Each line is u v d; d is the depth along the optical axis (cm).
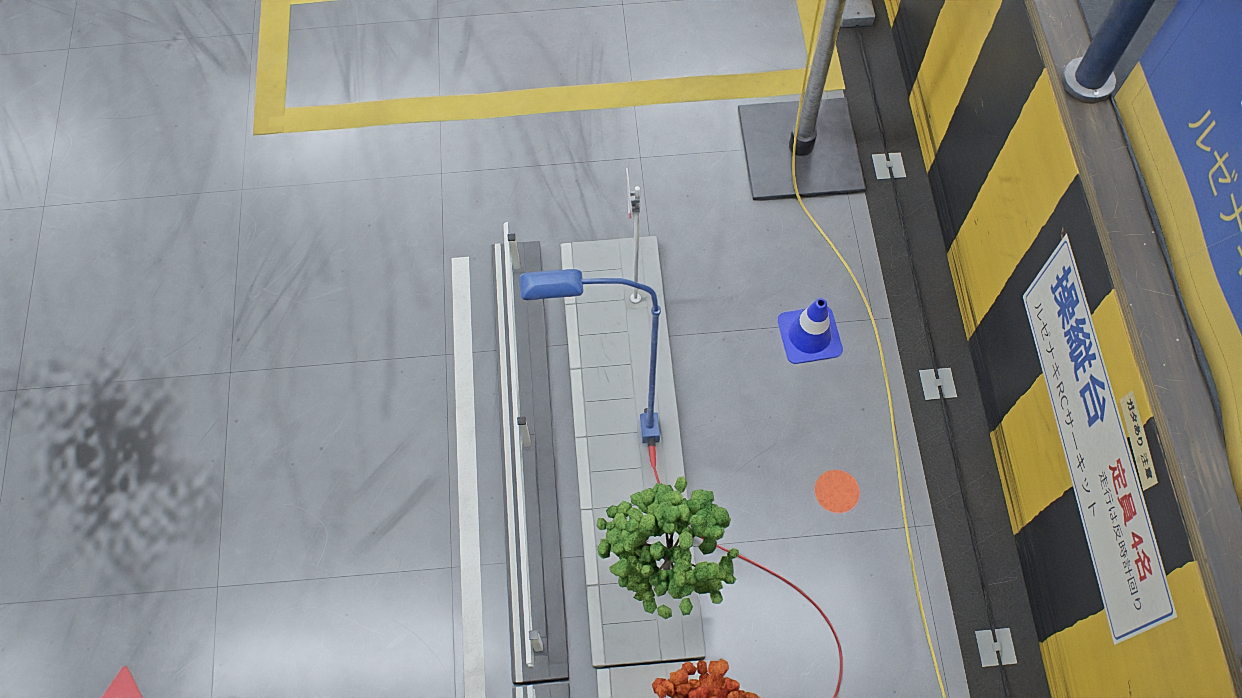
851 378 154.0
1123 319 110.4
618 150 170.2
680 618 138.8
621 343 154.6
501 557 144.0
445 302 159.6
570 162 169.3
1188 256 98.7
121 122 173.4
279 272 161.9
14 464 149.9
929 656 138.2
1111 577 117.1
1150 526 107.8
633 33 179.6
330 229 164.8
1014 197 135.2
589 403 150.9
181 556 144.4
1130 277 109.9
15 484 148.7
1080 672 126.8
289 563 143.9
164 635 140.2
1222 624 96.3
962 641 139.0
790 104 172.0
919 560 143.3
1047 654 136.1
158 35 180.6
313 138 171.7
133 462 149.9
